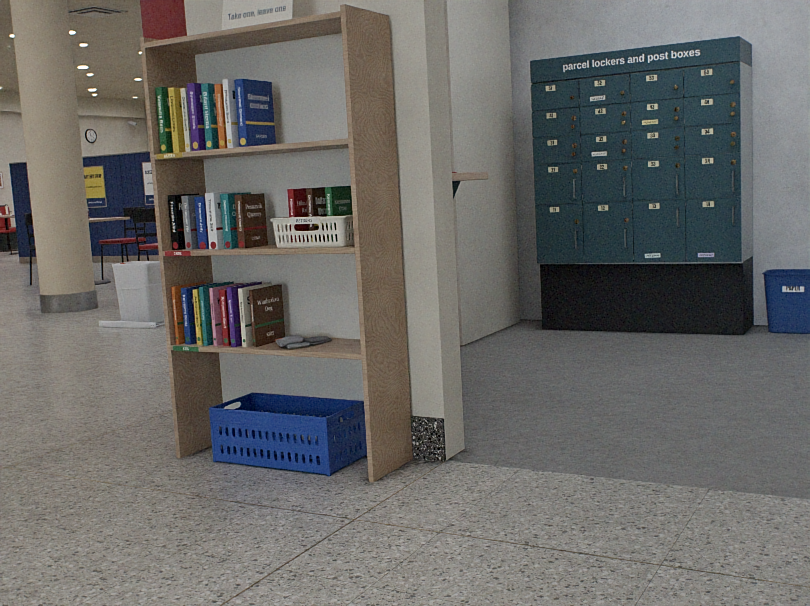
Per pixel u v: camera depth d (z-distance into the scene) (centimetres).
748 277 538.8
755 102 541.2
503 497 280.9
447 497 283.6
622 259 548.9
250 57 333.4
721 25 544.4
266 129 320.5
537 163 565.9
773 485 278.6
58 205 799.8
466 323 545.7
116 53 1585.9
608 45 577.3
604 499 274.5
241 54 335.1
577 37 585.9
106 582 234.4
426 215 311.8
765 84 537.4
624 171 541.2
